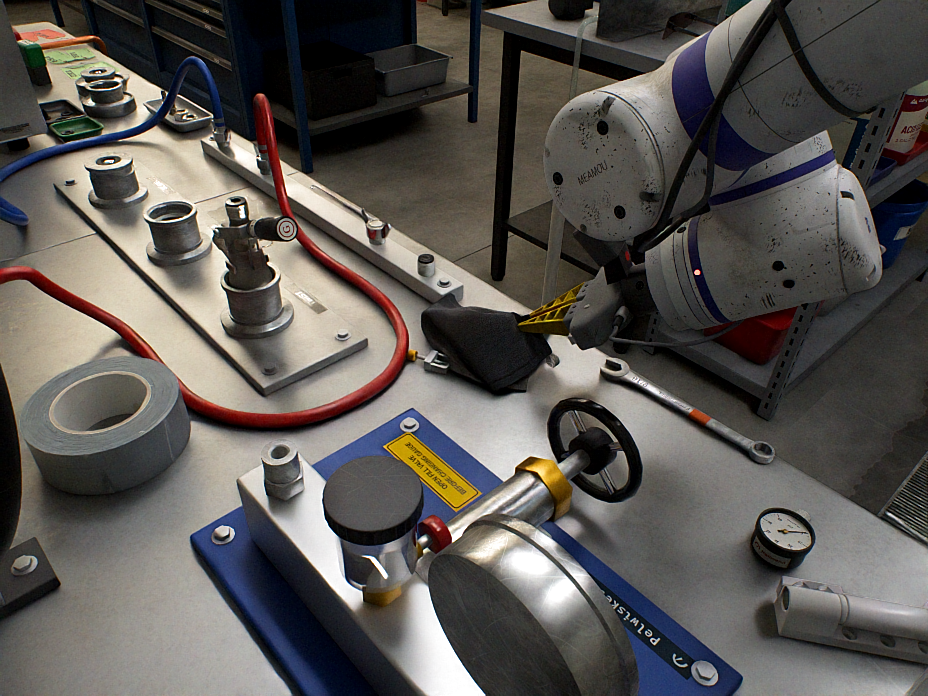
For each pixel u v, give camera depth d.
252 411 0.691
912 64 0.340
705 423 0.685
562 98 4.183
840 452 1.923
